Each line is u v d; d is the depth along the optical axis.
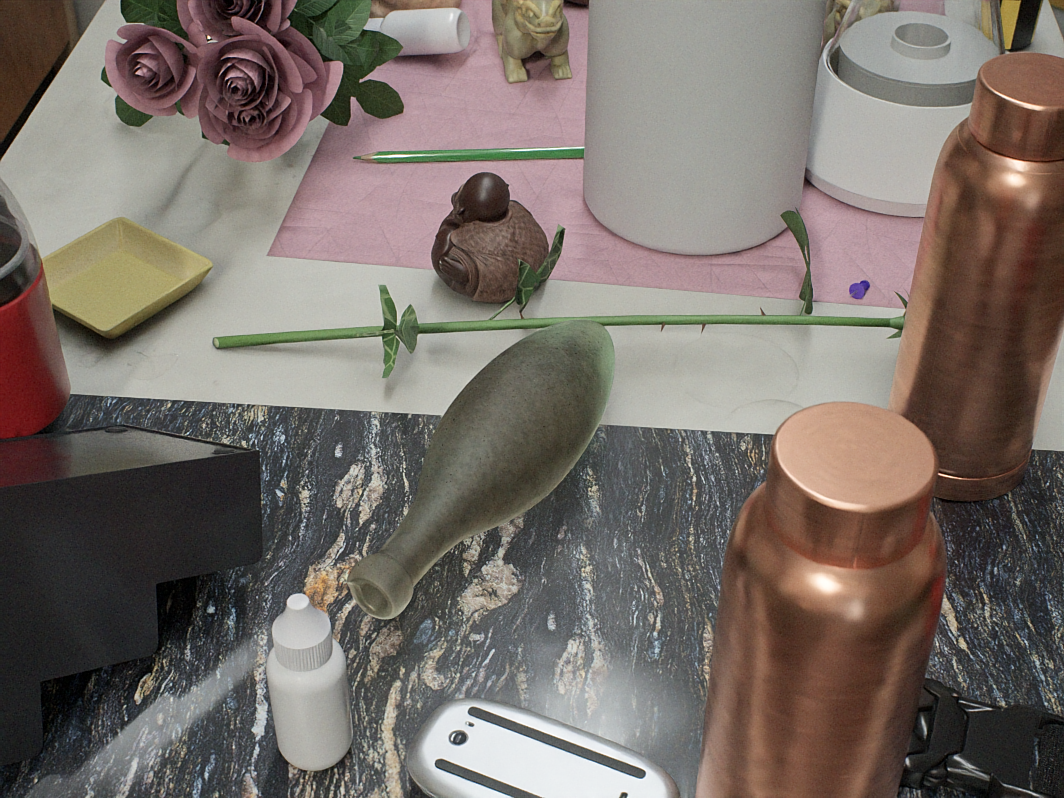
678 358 0.911
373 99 1.108
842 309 0.948
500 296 0.936
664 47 0.901
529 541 0.794
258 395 0.882
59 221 1.016
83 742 0.695
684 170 0.946
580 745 0.669
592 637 0.745
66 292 0.947
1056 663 0.734
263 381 0.892
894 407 0.819
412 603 0.761
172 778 0.681
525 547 0.790
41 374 0.791
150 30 0.950
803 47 0.919
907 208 1.016
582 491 0.822
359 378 0.894
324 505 0.813
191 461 0.721
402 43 1.169
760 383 0.893
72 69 1.172
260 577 0.773
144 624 0.712
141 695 0.716
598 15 0.930
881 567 0.510
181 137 1.098
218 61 0.942
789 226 0.965
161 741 0.696
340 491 0.821
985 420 0.782
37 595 0.674
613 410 0.874
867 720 0.540
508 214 0.936
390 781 0.681
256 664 0.731
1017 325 0.745
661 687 0.722
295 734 0.665
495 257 0.924
